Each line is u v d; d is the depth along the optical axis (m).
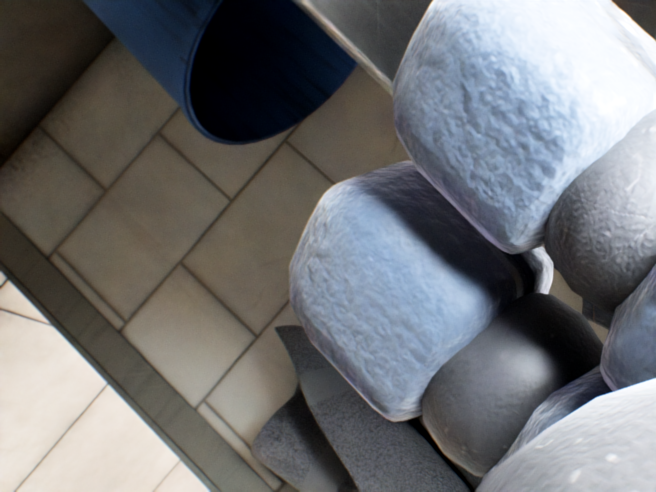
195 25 1.388
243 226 1.690
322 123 1.695
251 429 1.623
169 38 1.421
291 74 1.650
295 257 0.105
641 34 0.095
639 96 0.088
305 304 0.104
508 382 0.097
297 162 1.691
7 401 2.151
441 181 0.093
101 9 1.510
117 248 1.729
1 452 2.229
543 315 0.100
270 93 1.637
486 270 0.099
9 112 1.753
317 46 1.653
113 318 1.706
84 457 2.432
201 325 1.672
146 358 1.681
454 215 0.102
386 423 1.468
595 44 0.089
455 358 0.098
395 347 0.099
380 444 1.448
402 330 0.099
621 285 0.088
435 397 0.099
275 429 1.533
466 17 0.089
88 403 2.329
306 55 1.655
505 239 0.092
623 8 0.794
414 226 0.099
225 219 1.698
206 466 1.623
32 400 2.200
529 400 0.097
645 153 0.087
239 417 1.630
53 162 1.784
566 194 0.089
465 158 0.091
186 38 1.396
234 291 1.672
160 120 1.757
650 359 0.086
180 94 1.439
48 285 1.738
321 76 1.645
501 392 0.097
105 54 1.803
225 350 1.656
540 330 0.098
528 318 0.099
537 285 0.103
